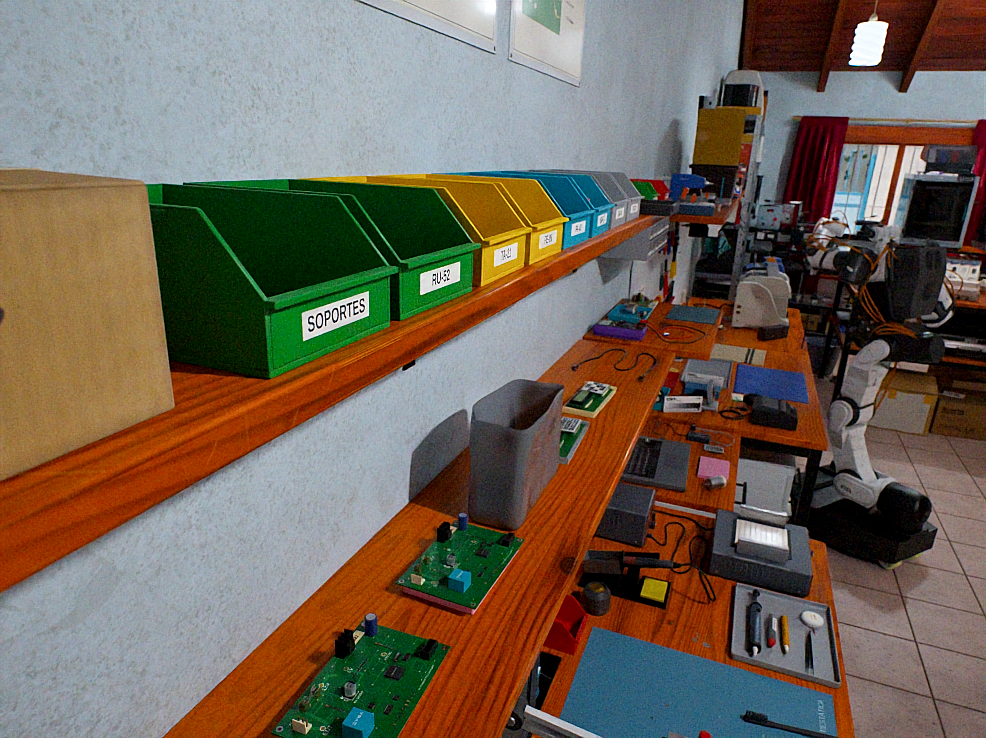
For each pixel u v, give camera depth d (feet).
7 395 0.662
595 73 5.050
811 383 9.797
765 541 5.221
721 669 4.228
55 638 1.482
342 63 2.128
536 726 2.506
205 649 1.952
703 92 12.607
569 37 4.270
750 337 12.201
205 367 1.035
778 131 22.327
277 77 1.863
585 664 4.224
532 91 3.815
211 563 1.918
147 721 1.781
